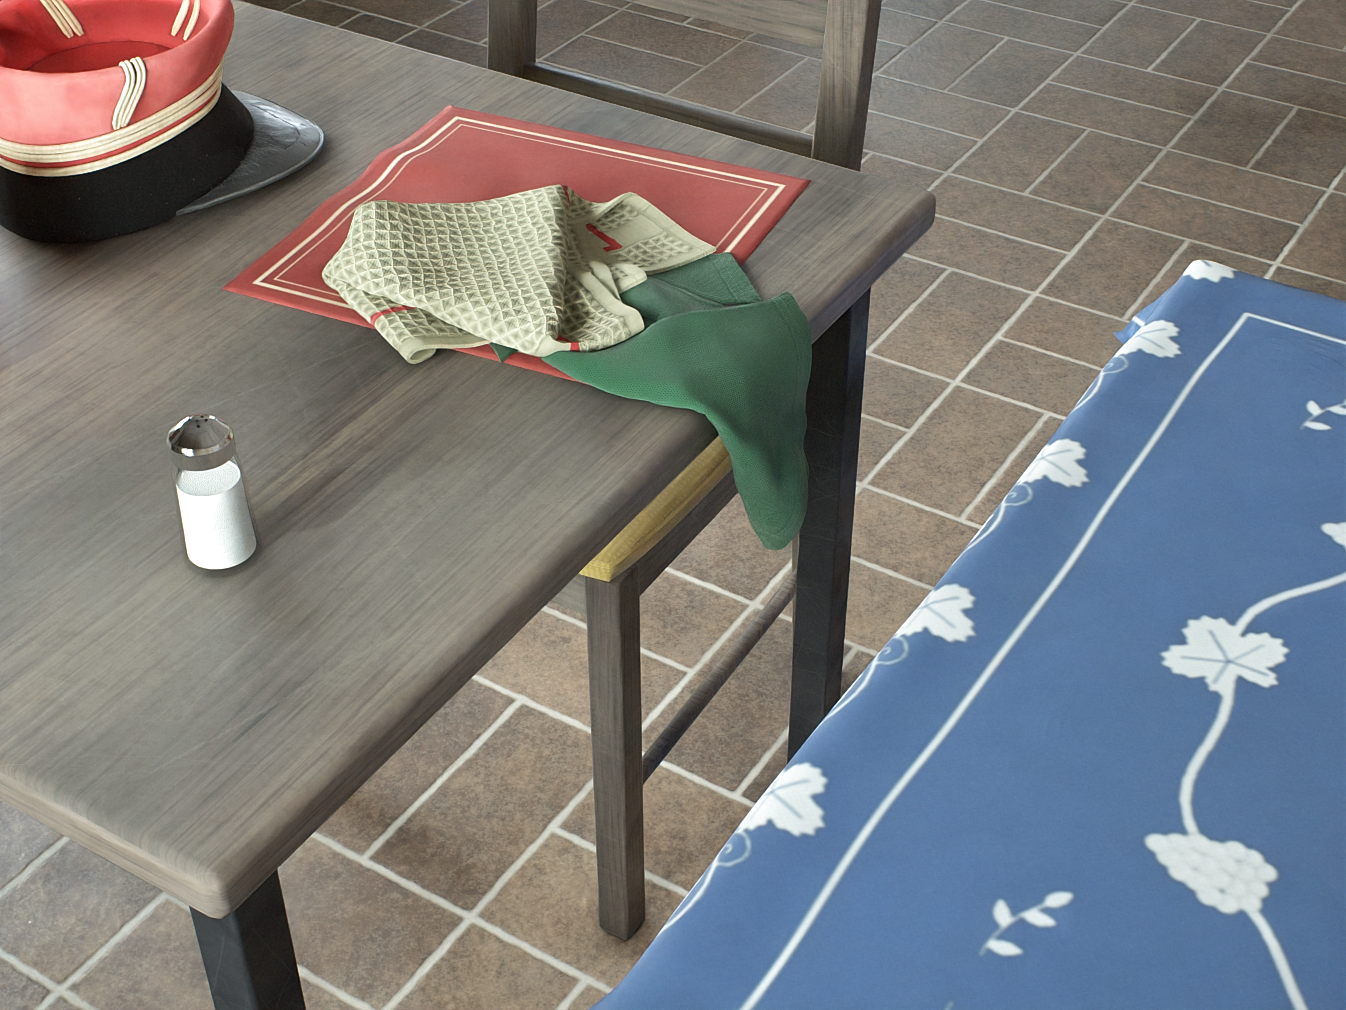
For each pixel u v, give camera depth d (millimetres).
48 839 1810
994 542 984
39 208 1225
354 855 1793
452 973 1681
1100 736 872
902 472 2286
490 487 1028
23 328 1160
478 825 1824
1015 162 2940
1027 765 857
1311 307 1173
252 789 847
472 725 1935
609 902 1688
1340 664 912
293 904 1745
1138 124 3046
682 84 3169
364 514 1009
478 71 1460
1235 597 952
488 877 1771
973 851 816
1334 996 754
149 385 1109
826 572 1476
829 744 864
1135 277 2657
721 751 1904
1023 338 2529
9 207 1240
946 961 768
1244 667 910
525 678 1992
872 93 3140
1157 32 3340
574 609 1493
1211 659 915
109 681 904
